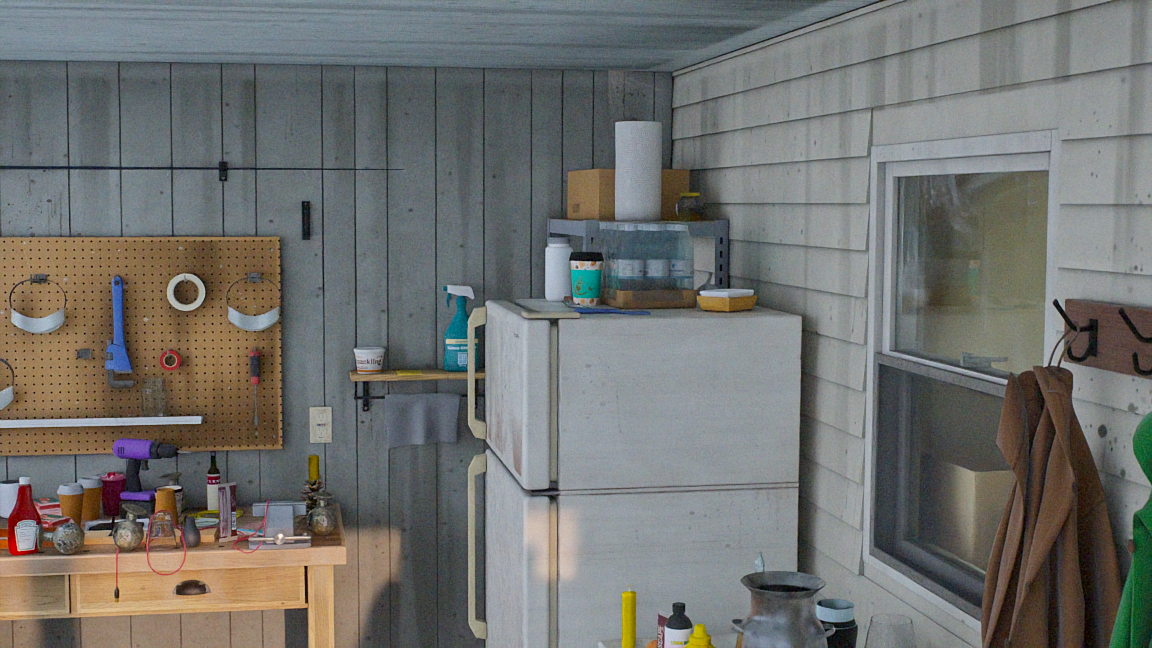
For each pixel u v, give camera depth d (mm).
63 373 4398
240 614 4578
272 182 4494
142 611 3996
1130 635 1838
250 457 4546
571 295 3842
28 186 4360
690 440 3357
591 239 4041
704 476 3370
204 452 4519
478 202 4618
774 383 3384
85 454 4452
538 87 4625
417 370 4571
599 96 4663
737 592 3407
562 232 4396
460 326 4552
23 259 4351
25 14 3274
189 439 4483
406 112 4553
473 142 4600
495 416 3739
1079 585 2137
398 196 4569
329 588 4063
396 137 4554
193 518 4002
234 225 4482
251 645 4592
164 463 4498
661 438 3343
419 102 4559
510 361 3468
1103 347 2167
